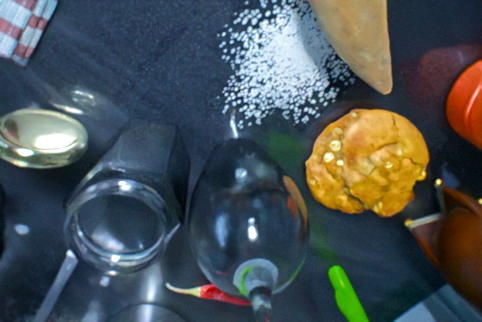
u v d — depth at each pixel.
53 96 0.263
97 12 0.246
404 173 0.266
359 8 0.207
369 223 0.314
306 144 0.286
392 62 0.268
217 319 0.340
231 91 0.269
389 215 0.286
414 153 0.262
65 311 0.326
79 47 0.253
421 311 1.296
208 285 0.321
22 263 0.308
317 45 0.261
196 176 0.290
